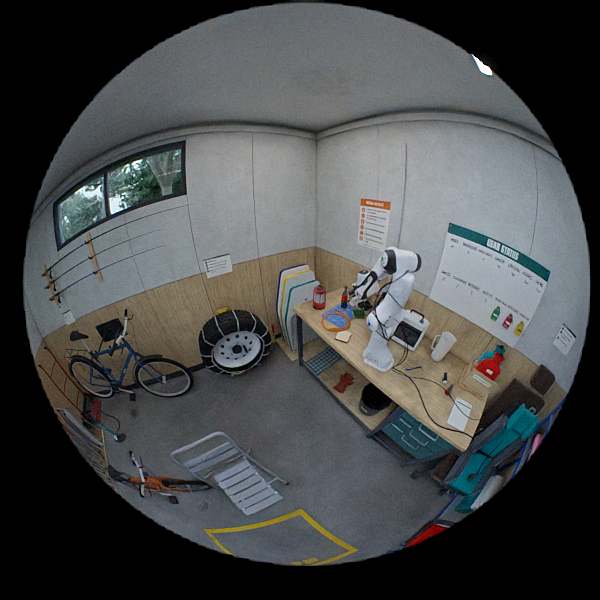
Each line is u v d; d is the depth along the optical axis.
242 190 1.356
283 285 1.841
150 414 1.043
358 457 0.980
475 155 0.477
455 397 0.654
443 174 0.724
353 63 0.309
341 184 1.467
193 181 1.073
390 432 0.874
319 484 0.764
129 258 0.960
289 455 1.033
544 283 0.290
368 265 1.518
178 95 0.354
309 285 1.854
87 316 0.719
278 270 1.940
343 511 0.474
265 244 1.721
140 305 1.147
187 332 1.555
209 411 1.333
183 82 0.261
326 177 1.587
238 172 1.258
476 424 0.427
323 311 1.501
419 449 0.638
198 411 1.299
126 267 0.962
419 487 0.504
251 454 1.002
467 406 0.563
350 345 1.154
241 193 1.364
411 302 1.233
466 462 0.311
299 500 0.611
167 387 1.448
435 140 0.645
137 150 0.619
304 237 1.956
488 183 0.493
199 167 1.045
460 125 0.437
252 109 0.824
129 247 0.931
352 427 1.274
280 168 1.448
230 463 0.874
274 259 1.853
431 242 0.973
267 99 0.706
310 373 1.888
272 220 1.653
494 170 0.417
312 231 1.983
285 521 0.382
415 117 0.635
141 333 1.214
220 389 1.604
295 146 1.408
